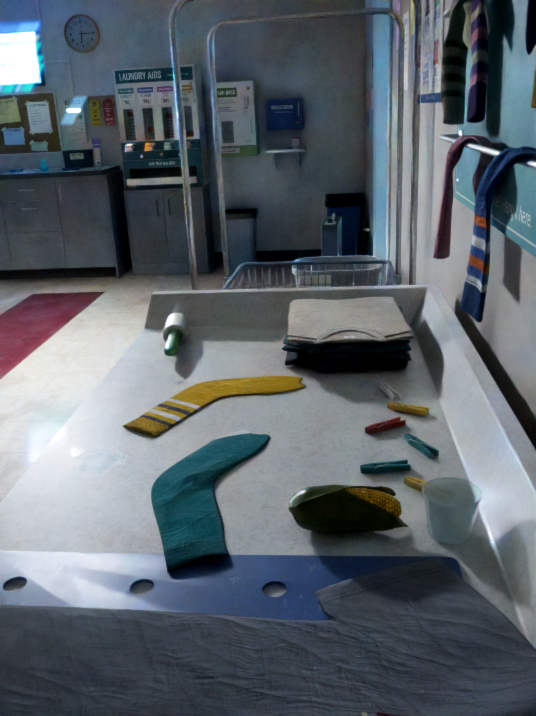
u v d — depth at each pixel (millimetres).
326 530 855
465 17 1224
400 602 732
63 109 5998
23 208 5822
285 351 1535
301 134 5912
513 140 1060
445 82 1214
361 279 3244
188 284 5634
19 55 5810
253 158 6014
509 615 720
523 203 1011
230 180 6097
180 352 1562
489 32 1085
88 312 4972
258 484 998
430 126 2060
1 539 895
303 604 745
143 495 984
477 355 1229
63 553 852
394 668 647
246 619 722
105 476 1040
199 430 1176
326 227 4866
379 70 4370
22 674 660
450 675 633
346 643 681
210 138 5985
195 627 713
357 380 1355
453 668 641
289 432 1153
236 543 865
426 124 2145
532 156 821
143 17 5687
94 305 5148
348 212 5459
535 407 1031
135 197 5817
